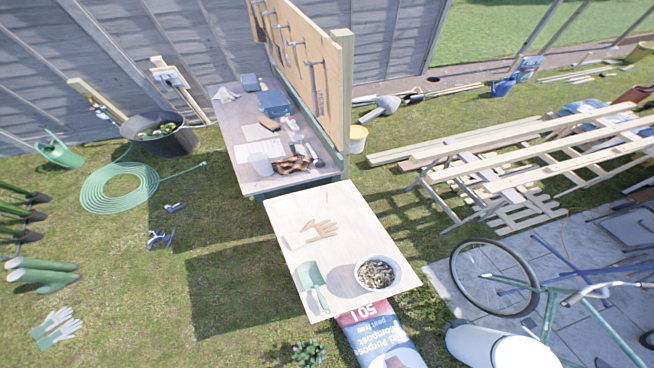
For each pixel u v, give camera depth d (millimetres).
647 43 3692
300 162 1343
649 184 2328
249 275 1825
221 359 1516
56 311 1672
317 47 829
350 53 756
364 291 957
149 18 1888
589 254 1939
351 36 707
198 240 1991
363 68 3147
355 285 971
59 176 2385
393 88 3349
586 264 1890
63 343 1556
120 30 1897
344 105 954
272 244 1974
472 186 2120
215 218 2114
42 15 1692
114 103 2394
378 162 2377
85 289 1754
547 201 2239
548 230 2064
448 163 1976
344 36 701
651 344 1471
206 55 2258
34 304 1696
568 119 1749
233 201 2221
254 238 2004
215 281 1797
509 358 1051
